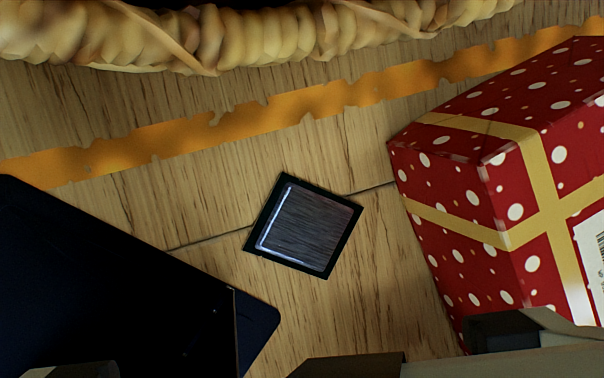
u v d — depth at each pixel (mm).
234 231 367
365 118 382
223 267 367
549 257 339
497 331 112
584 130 330
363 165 389
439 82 397
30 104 310
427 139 357
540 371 69
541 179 326
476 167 313
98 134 325
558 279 345
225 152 353
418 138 364
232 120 350
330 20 235
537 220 331
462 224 353
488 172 312
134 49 208
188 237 355
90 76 318
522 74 390
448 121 367
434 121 376
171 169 343
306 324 397
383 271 411
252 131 356
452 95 403
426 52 389
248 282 376
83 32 200
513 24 409
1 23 186
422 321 432
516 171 319
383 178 396
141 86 328
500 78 399
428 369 72
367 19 241
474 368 71
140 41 208
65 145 320
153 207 344
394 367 68
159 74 330
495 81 397
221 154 352
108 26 202
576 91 341
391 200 402
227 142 352
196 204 353
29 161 315
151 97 331
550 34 422
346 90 373
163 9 219
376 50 376
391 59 381
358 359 76
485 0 254
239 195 362
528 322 115
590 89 338
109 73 321
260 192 366
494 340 110
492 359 74
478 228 341
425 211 382
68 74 314
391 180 399
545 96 348
